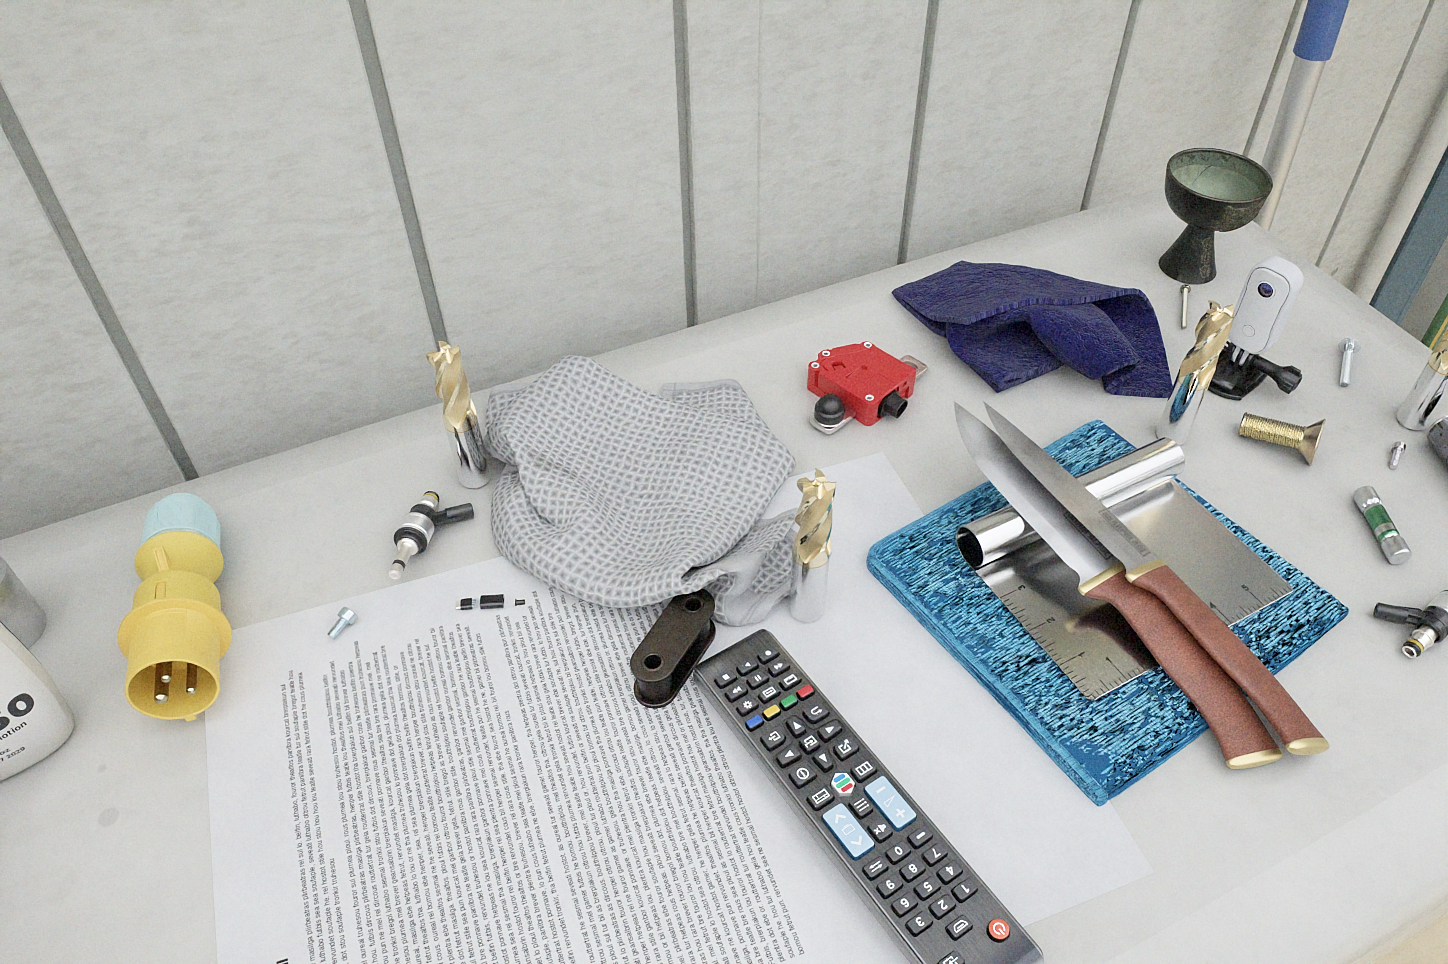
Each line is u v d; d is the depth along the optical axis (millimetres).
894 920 460
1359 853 500
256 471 689
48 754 539
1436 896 504
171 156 622
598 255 805
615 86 718
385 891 493
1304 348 752
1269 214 989
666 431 674
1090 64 886
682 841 509
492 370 835
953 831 510
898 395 698
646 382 735
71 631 597
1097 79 901
